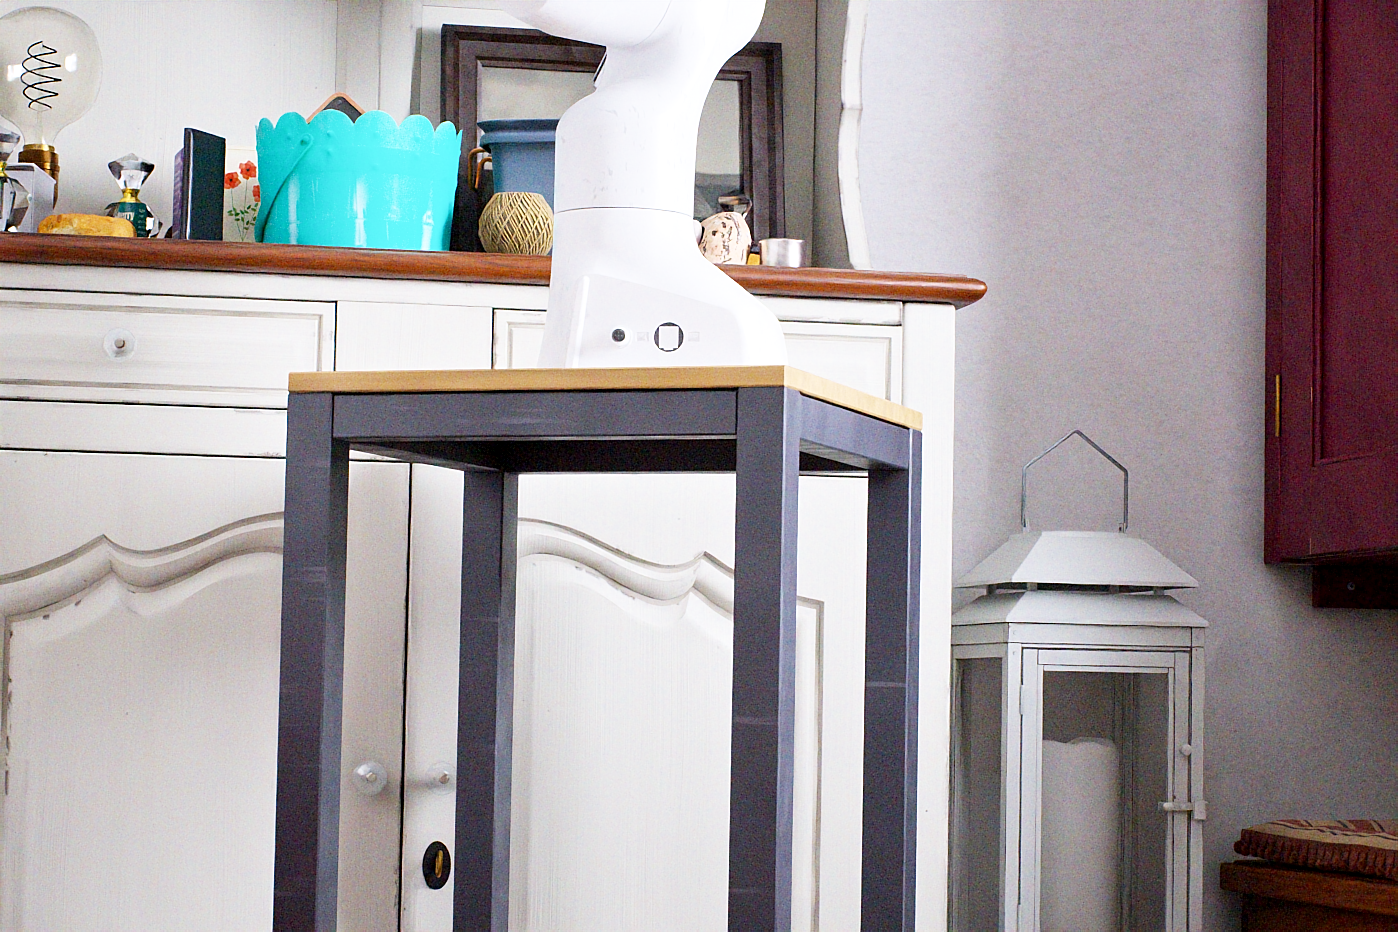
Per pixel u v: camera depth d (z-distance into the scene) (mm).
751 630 2415
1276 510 3512
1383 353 3273
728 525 2998
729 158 3396
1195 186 3560
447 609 2944
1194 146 3563
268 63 3346
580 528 2972
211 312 2925
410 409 2514
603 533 2976
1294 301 3481
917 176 3502
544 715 2959
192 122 3327
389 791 2923
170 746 2894
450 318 2964
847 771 3003
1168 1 3569
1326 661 3552
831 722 3003
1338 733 3549
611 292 2605
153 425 2907
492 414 2493
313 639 2523
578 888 2954
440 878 2925
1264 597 3543
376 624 2931
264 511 2919
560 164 2657
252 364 2923
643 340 2599
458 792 2852
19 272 2894
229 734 2905
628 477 2983
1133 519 3521
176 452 2910
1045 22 3541
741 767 2409
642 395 2457
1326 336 3419
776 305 3021
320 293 2943
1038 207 3525
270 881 2903
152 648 2897
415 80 3370
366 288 2951
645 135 2630
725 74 3409
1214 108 3571
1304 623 3550
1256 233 3570
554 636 2965
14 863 2865
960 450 3490
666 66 2667
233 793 2902
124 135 3314
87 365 2896
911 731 2746
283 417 2929
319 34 3358
